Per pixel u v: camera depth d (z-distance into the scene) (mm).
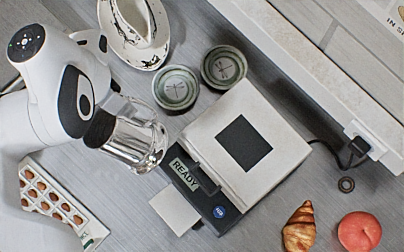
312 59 1739
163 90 1922
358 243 1804
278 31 1749
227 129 1773
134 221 1867
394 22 1426
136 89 1929
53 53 1396
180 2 1977
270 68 1952
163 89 1922
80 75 1419
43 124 1389
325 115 1934
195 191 1800
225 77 1934
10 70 1857
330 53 1734
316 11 1640
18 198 1410
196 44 1957
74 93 1392
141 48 1890
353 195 1897
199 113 1923
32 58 1381
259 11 1756
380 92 1694
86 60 1475
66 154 1892
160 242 1859
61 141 1412
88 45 1530
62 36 1426
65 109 1381
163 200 1821
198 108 1925
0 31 1874
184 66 1921
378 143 1716
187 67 1945
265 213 1881
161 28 1947
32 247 1272
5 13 1883
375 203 1896
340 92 1727
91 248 1843
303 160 1827
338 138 1923
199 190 1800
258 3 1760
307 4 1646
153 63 1925
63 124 1384
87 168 1887
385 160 1774
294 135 1777
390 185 1906
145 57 1934
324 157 1913
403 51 1499
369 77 1680
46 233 1284
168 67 1919
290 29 1751
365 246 1807
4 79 1852
